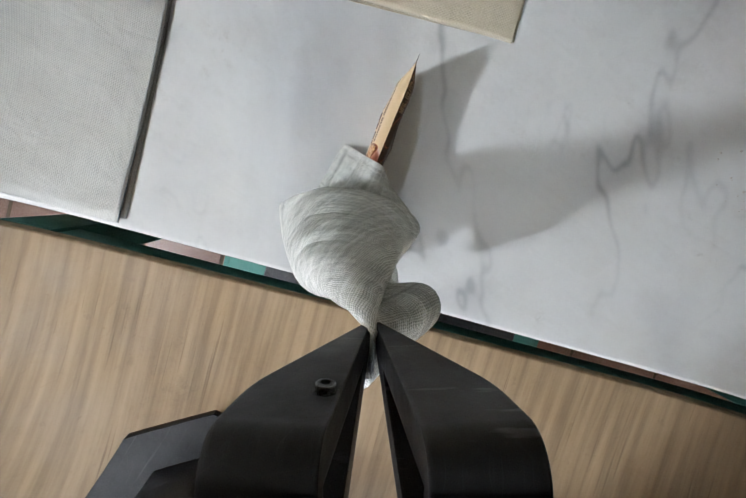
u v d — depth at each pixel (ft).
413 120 1.225
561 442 1.410
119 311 1.267
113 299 1.260
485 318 1.328
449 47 1.201
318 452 0.216
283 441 0.220
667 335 1.368
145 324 1.277
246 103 1.194
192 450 1.314
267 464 0.214
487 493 0.214
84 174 1.176
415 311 0.522
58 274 1.241
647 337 1.366
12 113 1.148
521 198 1.277
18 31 1.128
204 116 1.193
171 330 1.284
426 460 0.216
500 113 1.236
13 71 1.139
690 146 1.280
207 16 1.155
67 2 1.121
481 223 1.282
